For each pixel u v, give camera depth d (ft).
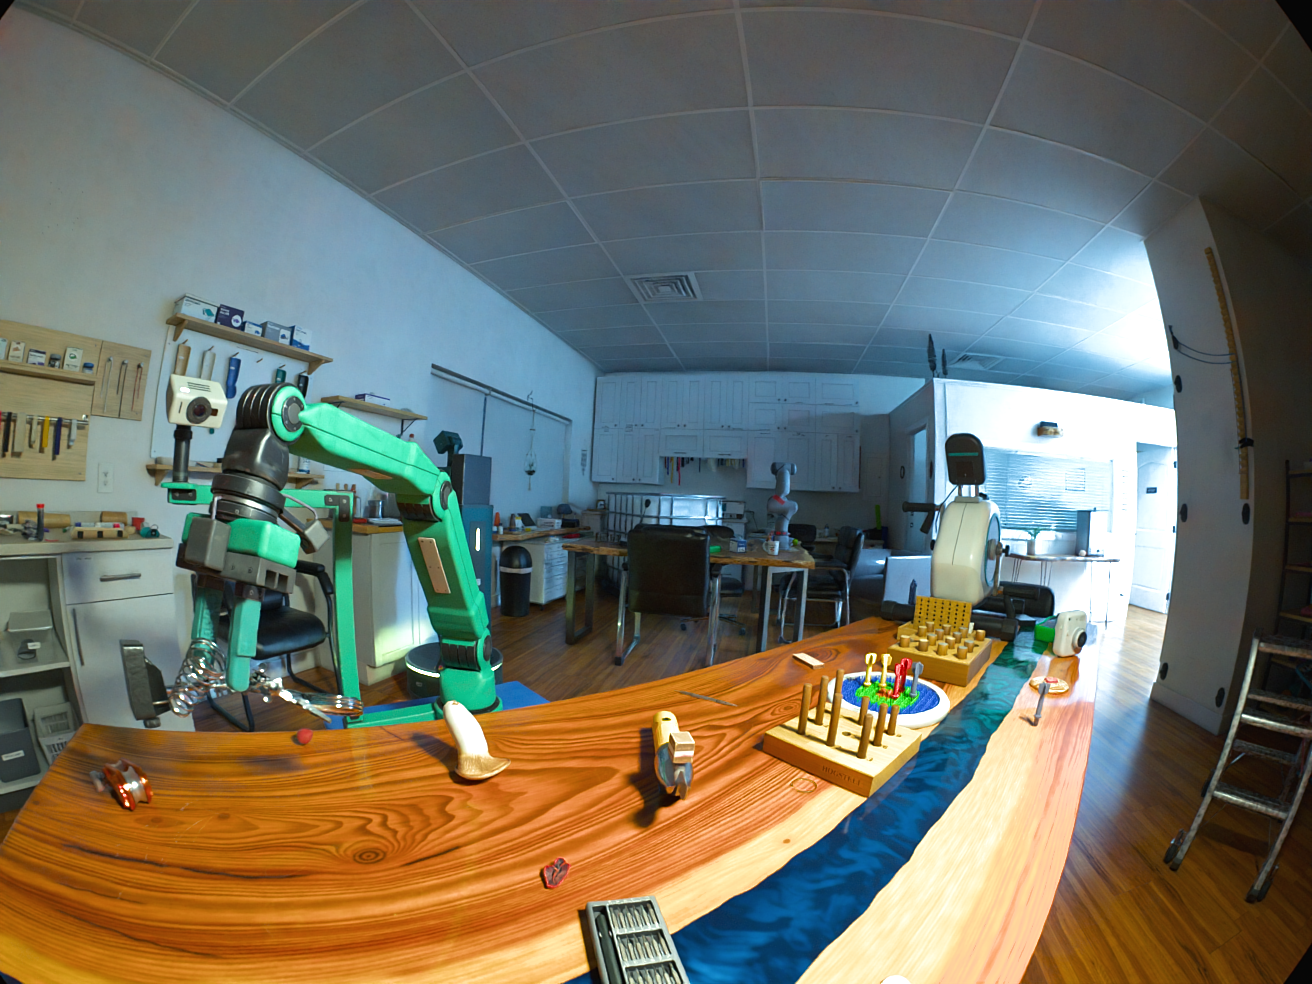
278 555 0.951
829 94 5.250
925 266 9.990
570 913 1.025
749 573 19.870
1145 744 4.162
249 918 0.637
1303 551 2.619
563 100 5.877
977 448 4.122
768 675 3.146
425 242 10.236
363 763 1.624
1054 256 7.701
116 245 3.188
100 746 0.914
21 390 2.137
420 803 1.450
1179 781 2.905
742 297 13.642
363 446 1.453
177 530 5.020
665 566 9.815
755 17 4.014
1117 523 11.723
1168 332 5.428
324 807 1.262
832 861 1.237
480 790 1.616
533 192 8.557
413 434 10.271
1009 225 7.256
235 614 0.875
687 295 13.880
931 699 2.397
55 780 0.558
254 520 0.918
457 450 7.650
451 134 6.453
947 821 1.333
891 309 12.990
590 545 11.415
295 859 0.951
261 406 0.996
